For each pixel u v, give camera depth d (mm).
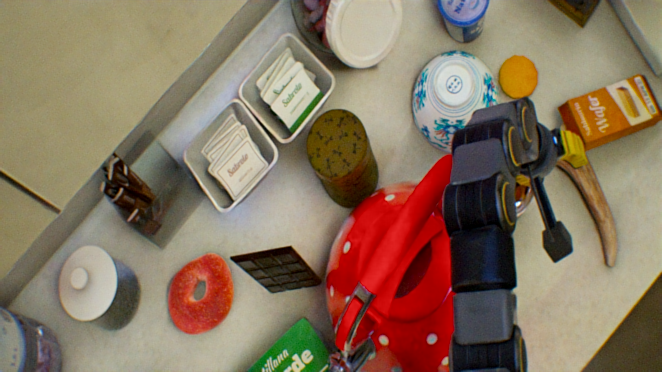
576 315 986
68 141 494
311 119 1093
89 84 476
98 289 1024
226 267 1078
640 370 1769
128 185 1016
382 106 1108
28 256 1107
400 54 1122
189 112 1166
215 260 1080
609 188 1016
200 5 508
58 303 1133
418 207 801
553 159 843
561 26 1084
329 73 1074
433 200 805
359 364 886
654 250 985
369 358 904
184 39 518
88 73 469
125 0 454
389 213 901
